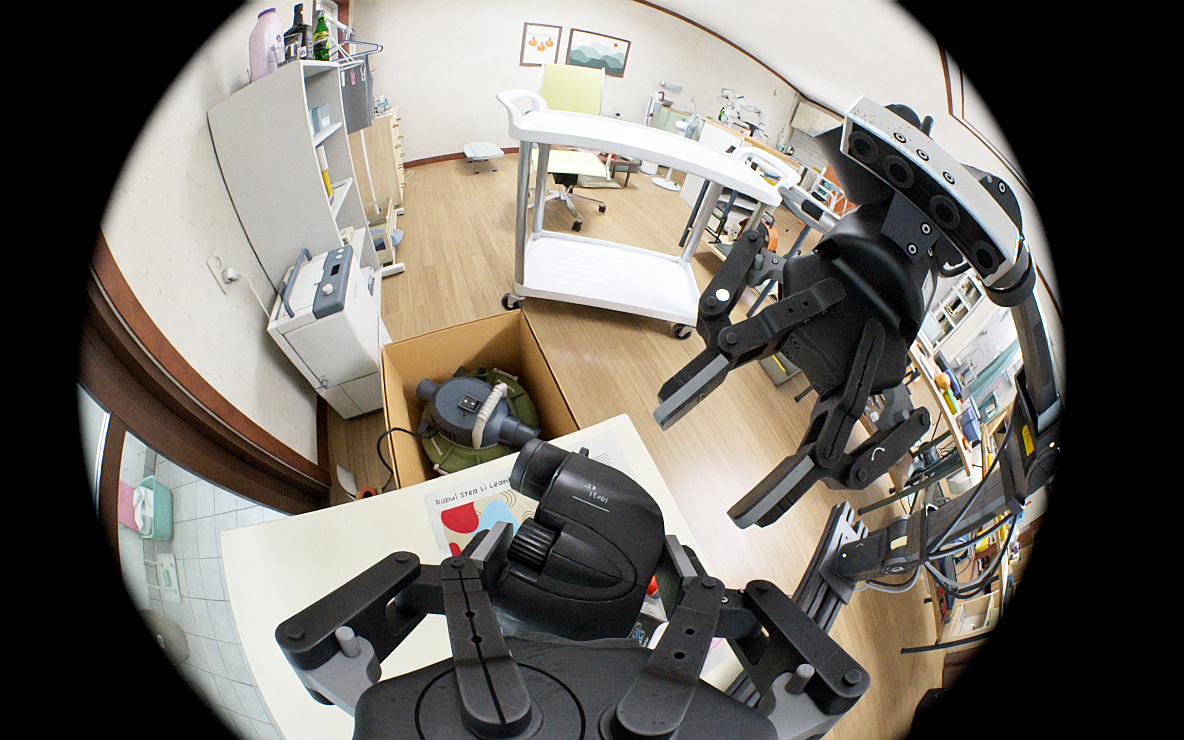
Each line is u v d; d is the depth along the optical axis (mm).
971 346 1684
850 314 96
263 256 584
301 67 246
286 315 551
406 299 1388
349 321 659
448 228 1800
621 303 1285
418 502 358
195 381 289
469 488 382
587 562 102
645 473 430
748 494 107
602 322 1462
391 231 1512
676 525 388
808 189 2624
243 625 149
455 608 55
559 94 1481
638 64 2305
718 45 2082
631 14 1662
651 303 1351
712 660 267
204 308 332
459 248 1675
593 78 1407
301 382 832
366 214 1787
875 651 513
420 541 329
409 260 1569
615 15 1662
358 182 1550
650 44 2062
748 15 1013
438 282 1483
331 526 306
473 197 2108
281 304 575
